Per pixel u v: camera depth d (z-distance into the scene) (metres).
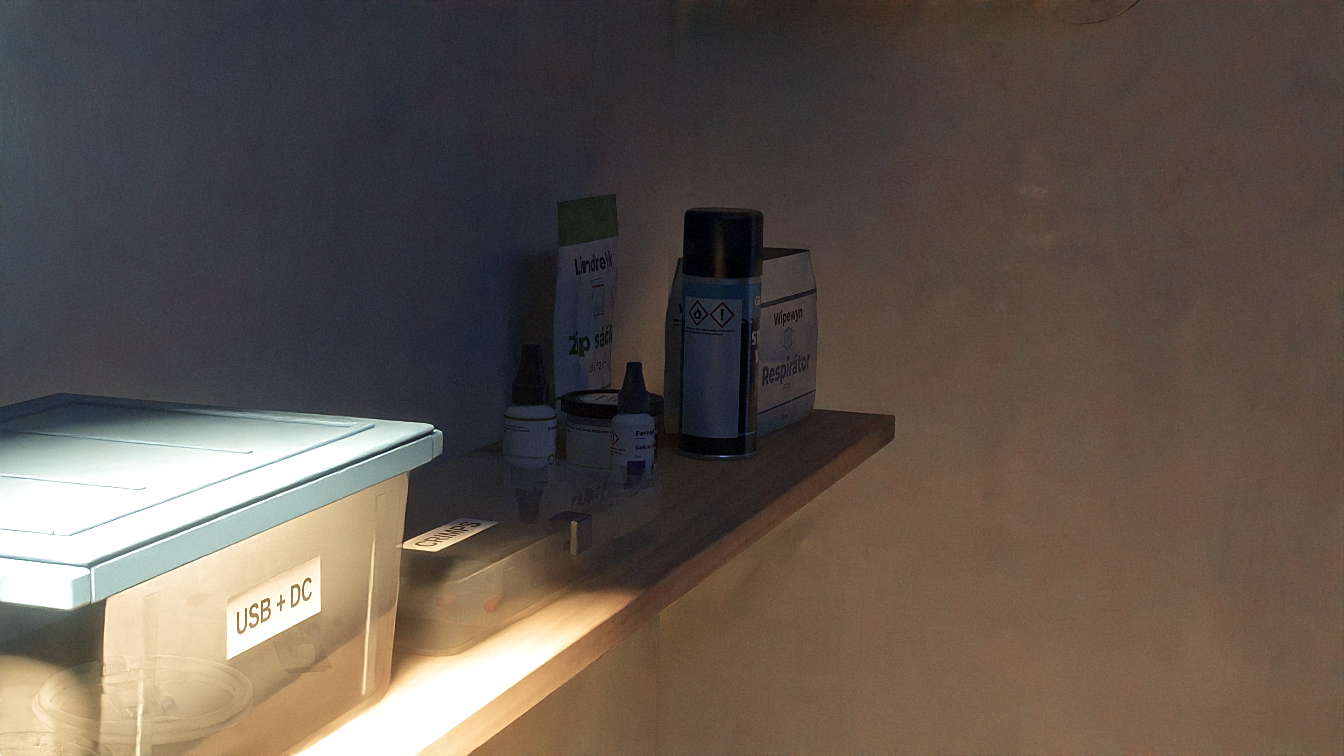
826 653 1.813
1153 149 1.661
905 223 1.736
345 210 1.228
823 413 1.617
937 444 1.754
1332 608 1.665
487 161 1.421
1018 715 1.764
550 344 1.558
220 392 1.107
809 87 1.747
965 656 1.772
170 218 1.048
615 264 1.517
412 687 0.885
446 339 1.378
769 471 1.379
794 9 1.742
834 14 1.731
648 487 1.291
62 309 0.966
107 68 0.986
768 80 1.758
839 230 1.756
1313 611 1.670
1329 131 1.615
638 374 1.284
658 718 1.876
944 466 1.755
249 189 1.120
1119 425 1.701
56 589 0.612
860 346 1.764
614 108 1.652
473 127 1.395
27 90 0.929
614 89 1.649
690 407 1.413
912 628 1.784
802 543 1.806
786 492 1.317
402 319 1.312
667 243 1.804
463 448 1.418
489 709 0.874
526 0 1.465
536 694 0.924
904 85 1.720
